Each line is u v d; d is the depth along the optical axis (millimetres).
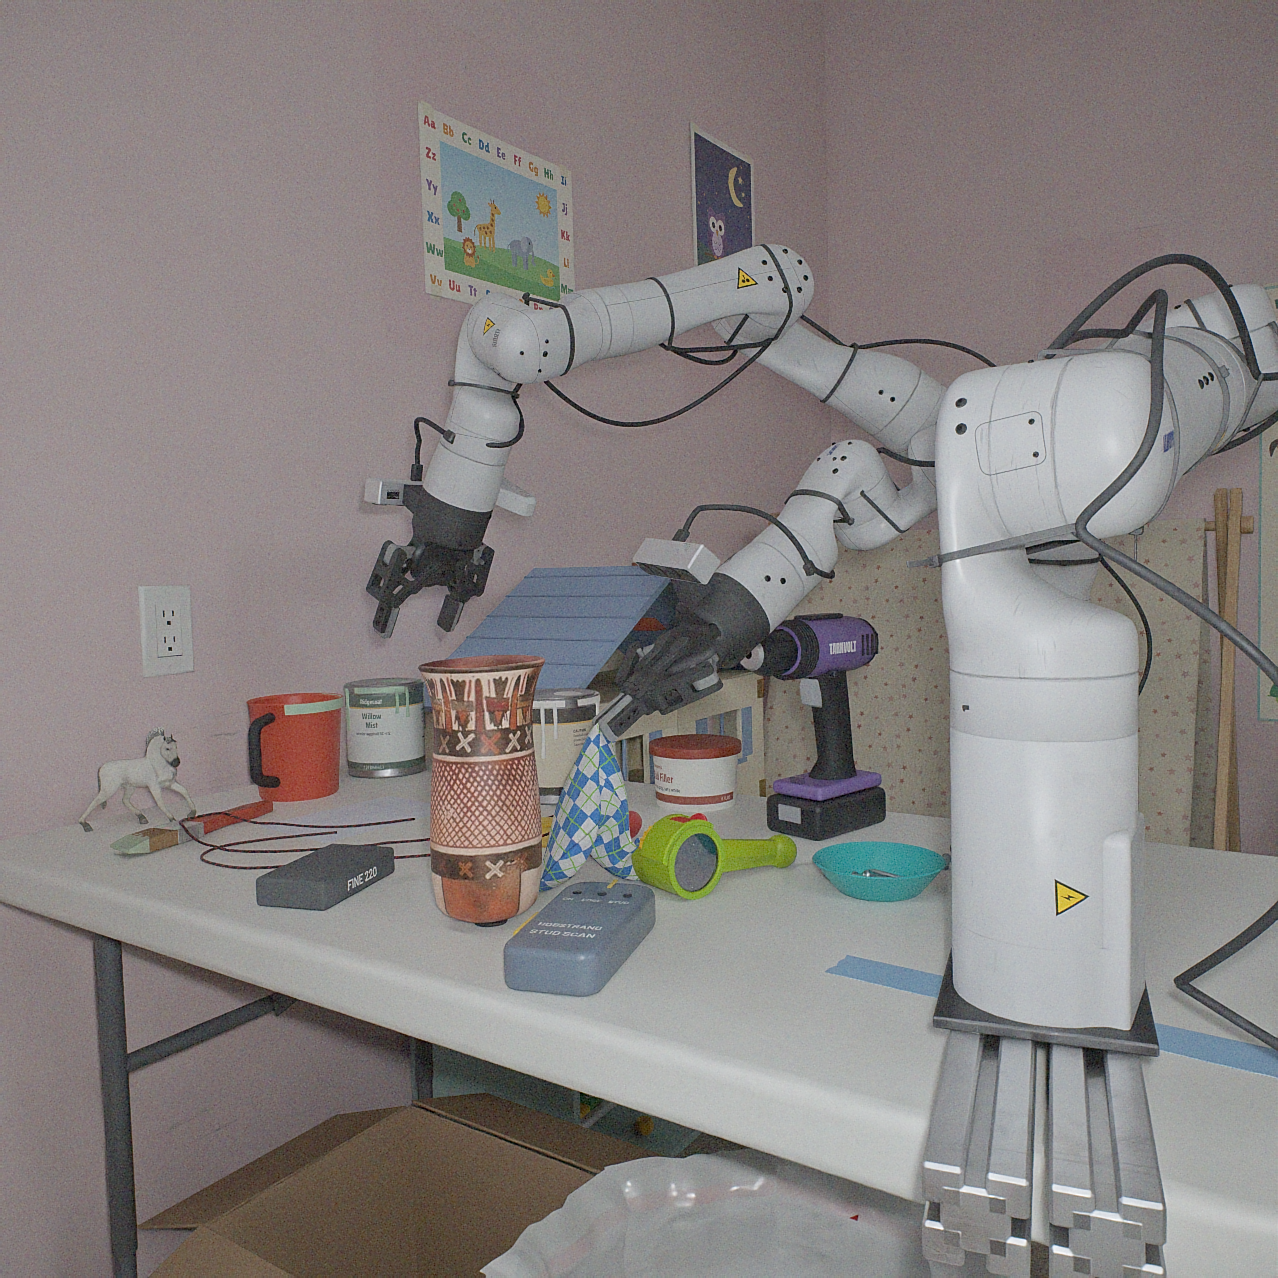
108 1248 1298
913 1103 539
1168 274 2528
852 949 753
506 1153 1320
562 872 849
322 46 1545
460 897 790
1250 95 2412
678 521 2365
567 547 2035
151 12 1328
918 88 2836
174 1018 1367
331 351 1564
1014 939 524
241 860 1029
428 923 832
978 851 536
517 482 1912
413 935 806
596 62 2095
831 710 1076
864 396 1182
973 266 2784
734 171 2554
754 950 756
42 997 1230
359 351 1608
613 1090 629
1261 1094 539
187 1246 1139
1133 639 521
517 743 796
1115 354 509
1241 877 893
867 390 1180
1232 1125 511
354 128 1596
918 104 2839
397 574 1055
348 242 1588
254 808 1200
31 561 1214
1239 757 2507
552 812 1193
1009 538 515
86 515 1266
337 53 1568
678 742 1215
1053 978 517
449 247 1761
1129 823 522
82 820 1161
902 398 1174
